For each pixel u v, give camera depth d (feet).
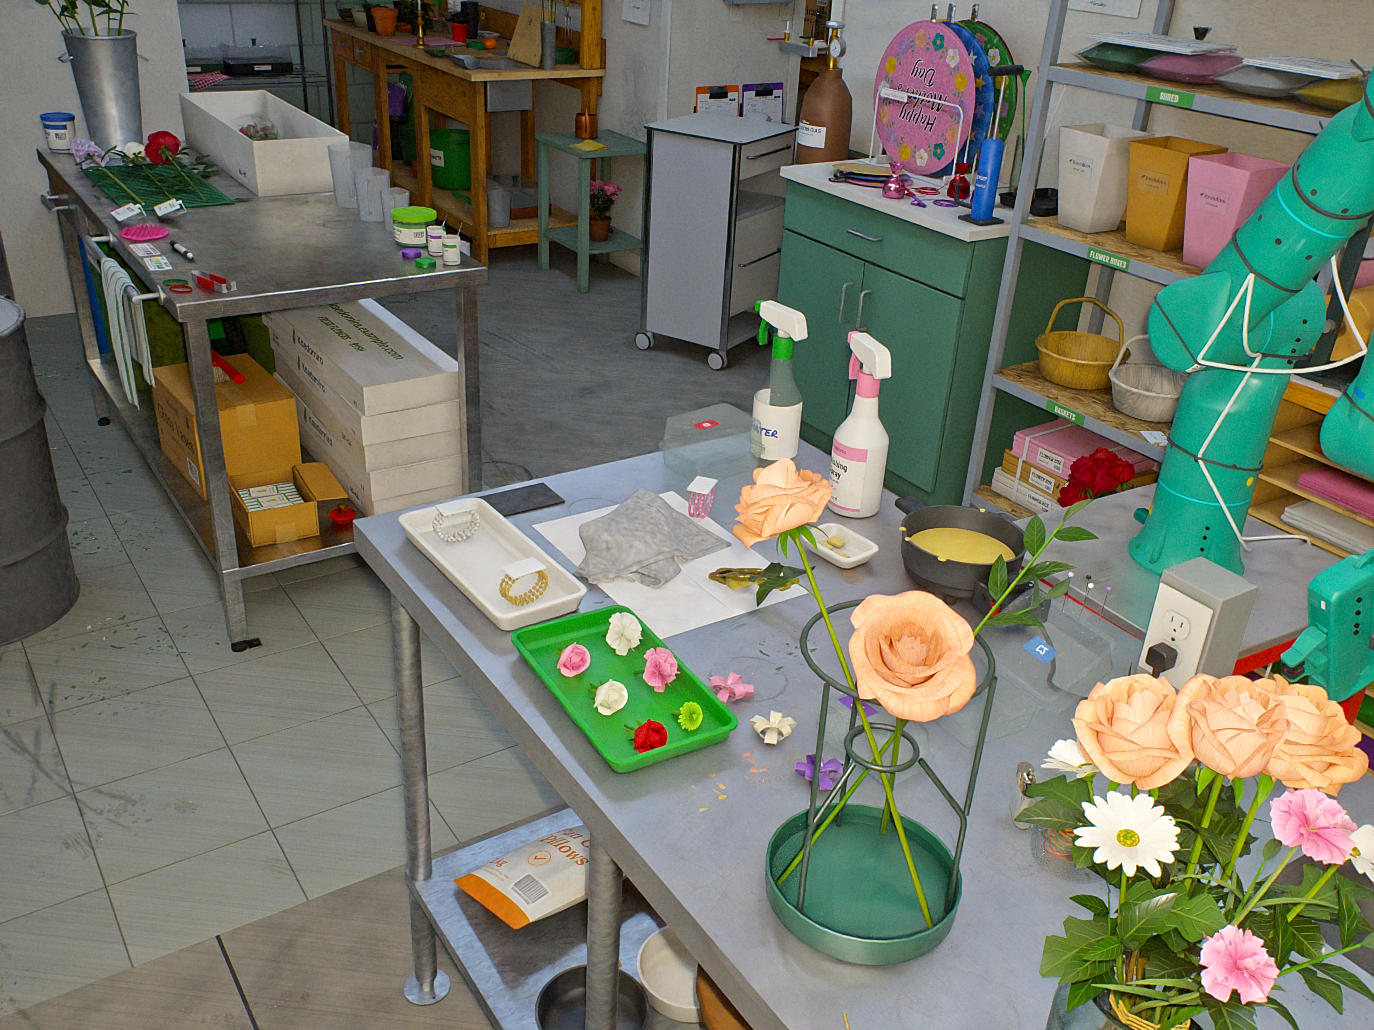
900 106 12.990
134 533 11.506
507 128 22.158
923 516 5.639
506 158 22.448
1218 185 9.649
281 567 9.779
